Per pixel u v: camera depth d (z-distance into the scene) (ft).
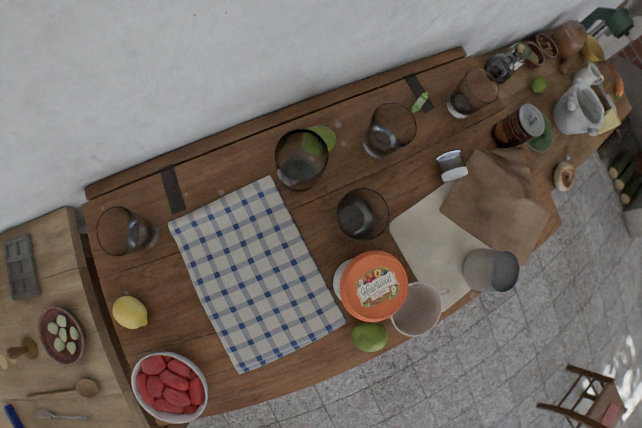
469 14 1.815
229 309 1.615
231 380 1.473
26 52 0.763
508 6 1.893
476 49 2.553
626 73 5.017
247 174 1.921
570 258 4.314
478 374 3.707
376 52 1.870
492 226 1.740
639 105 4.831
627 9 1.920
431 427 3.402
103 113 1.280
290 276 1.689
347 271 1.375
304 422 3.563
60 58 0.872
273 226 1.791
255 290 1.659
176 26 1.024
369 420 3.542
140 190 1.877
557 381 3.396
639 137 5.031
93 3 0.761
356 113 2.067
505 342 3.873
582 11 2.809
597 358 3.403
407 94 2.123
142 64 1.121
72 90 1.042
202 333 1.575
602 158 4.976
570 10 2.571
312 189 1.889
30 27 0.697
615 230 4.416
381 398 3.685
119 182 1.893
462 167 1.737
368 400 3.683
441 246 1.743
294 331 1.571
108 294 1.632
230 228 1.785
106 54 0.976
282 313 1.612
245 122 2.071
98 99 1.174
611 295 3.893
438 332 4.048
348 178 1.912
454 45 2.253
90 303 1.794
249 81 1.604
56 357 1.531
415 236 1.770
